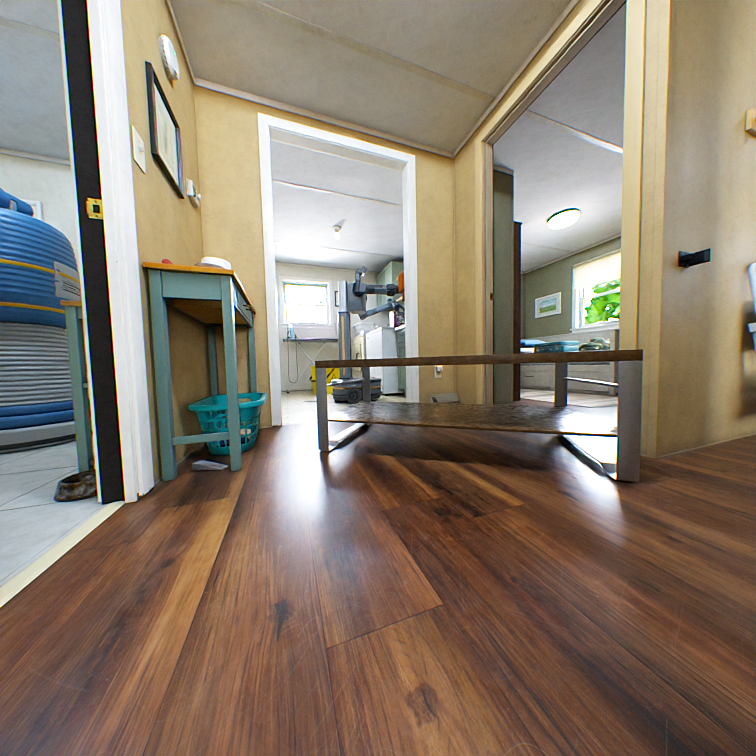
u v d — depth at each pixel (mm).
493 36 1369
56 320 1511
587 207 2927
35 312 1417
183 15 1258
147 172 948
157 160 1016
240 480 926
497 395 2386
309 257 4072
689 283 1060
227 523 670
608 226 3357
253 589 468
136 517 708
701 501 716
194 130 1512
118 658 361
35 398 1411
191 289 944
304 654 360
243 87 1587
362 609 424
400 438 1402
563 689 314
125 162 789
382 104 1712
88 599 456
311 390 4410
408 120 1829
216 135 1580
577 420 1041
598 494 767
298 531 630
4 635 397
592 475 894
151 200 969
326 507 734
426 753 266
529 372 3817
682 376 1070
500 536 593
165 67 1130
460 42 1391
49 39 1335
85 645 379
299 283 4392
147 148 955
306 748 271
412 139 1984
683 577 470
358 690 319
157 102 1042
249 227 1659
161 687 327
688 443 1107
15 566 539
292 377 4359
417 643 370
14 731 290
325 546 575
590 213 3048
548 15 1292
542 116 1821
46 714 304
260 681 330
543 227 3340
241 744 275
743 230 1191
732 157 1133
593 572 486
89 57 728
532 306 4842
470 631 385
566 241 3750
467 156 1975
